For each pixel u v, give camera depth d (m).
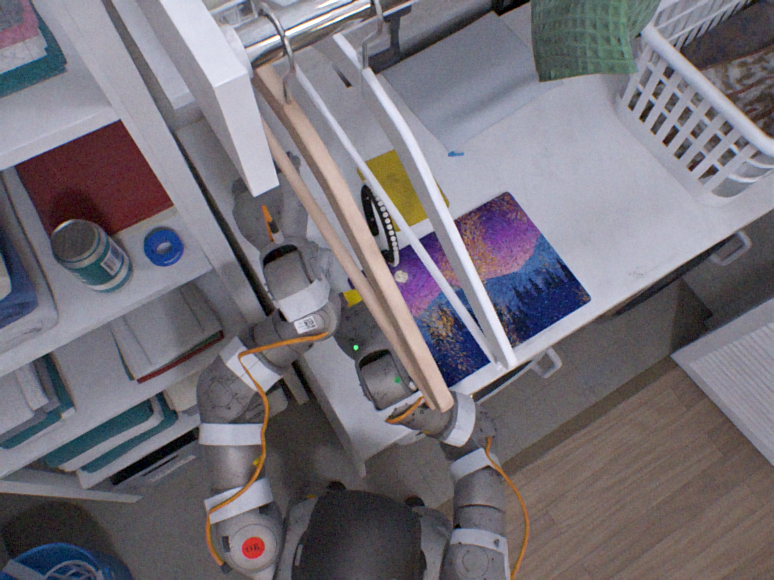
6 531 1.734
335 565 0.516
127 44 0.958
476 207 1.121
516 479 1.813
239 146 0.320
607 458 1.842
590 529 1.766
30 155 0.532
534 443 1.850
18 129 0.524
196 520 1.753
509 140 1.178
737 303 1.827
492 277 1.064
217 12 0.681
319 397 1.432
